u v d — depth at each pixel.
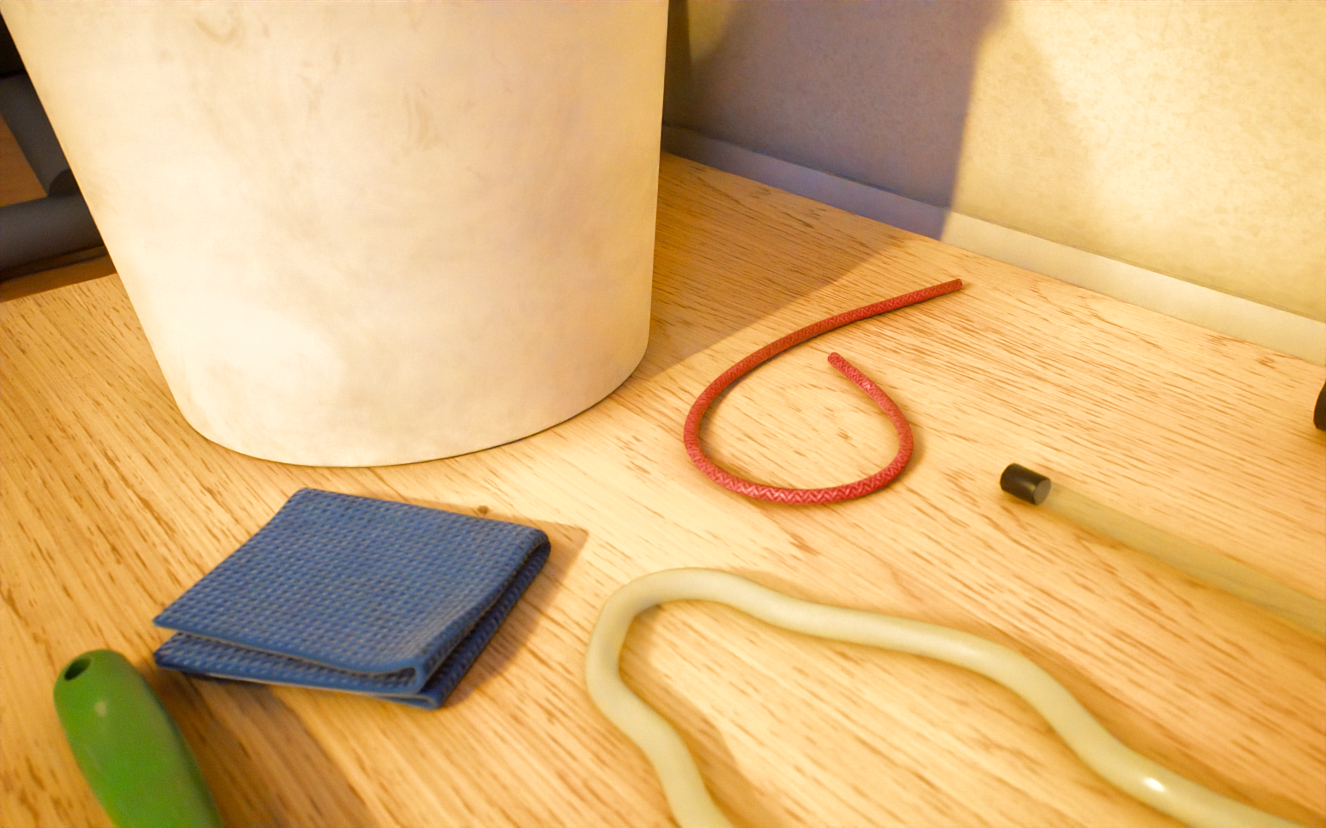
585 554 0.402
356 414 0.442
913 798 0.302
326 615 0.359
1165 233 0.567
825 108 0.718
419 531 0.395
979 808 0.298
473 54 0.381
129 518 0.436
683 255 0.637
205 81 0.370
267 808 0.310
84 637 0.376
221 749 0.330
